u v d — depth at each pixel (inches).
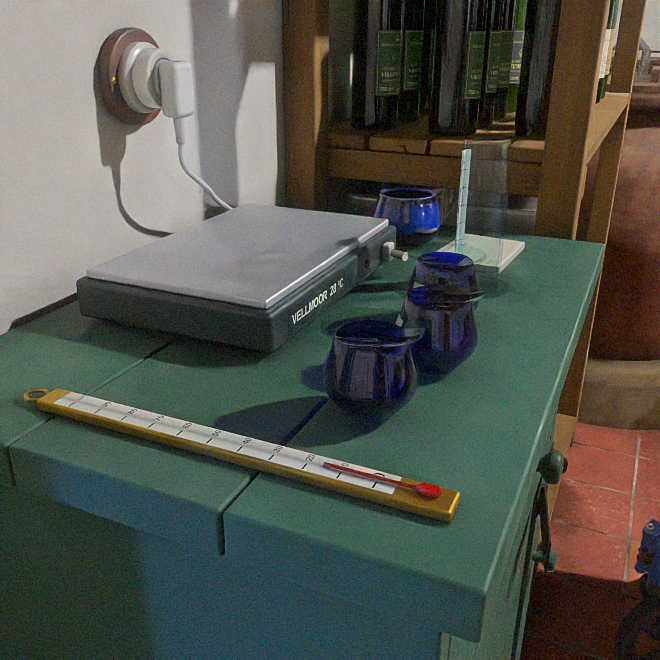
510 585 33.15
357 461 17.59
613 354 87.92
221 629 18.83
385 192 34.81
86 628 21.51
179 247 27.39
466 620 13.97
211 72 33.62
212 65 33.60
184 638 19.65
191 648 19.68
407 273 30.80
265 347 22.47
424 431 18.90
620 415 86.47
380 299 27.89
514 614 38.66
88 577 20.49
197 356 23.05
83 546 20.04
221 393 20.76
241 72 35.95
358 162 41.78
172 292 23.67
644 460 80.73
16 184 24.37
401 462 17.56
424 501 15.62
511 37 46.31
